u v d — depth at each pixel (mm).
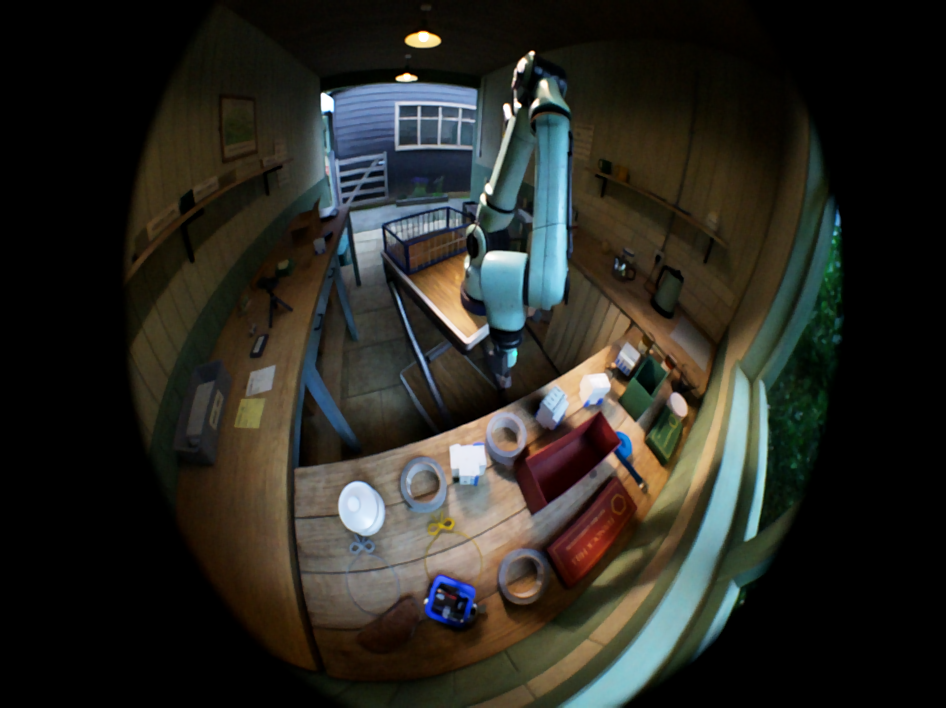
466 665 119
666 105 857
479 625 197
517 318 351
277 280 662
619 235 1517
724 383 410
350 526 275
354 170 4047
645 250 1313
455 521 373
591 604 178
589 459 486
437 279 848
